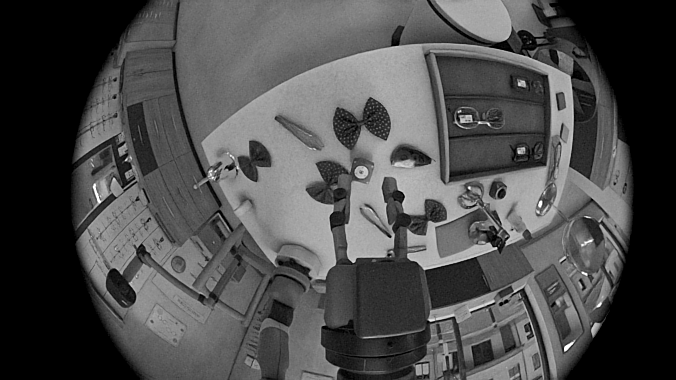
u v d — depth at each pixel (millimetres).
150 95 474
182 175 1059
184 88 871
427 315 68
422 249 403
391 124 266
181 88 863
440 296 1287
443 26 269
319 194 340
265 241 474
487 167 267
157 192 742
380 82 230
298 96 254
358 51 787
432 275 1543
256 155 314
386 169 310
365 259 95
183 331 640
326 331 65
